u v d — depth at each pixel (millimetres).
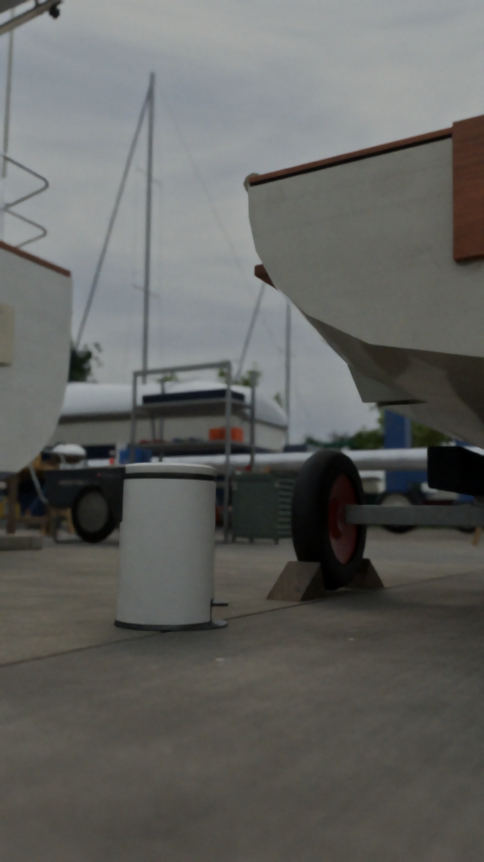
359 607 1656
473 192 1125
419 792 513
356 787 520
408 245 1183
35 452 4302
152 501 1271
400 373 1329
